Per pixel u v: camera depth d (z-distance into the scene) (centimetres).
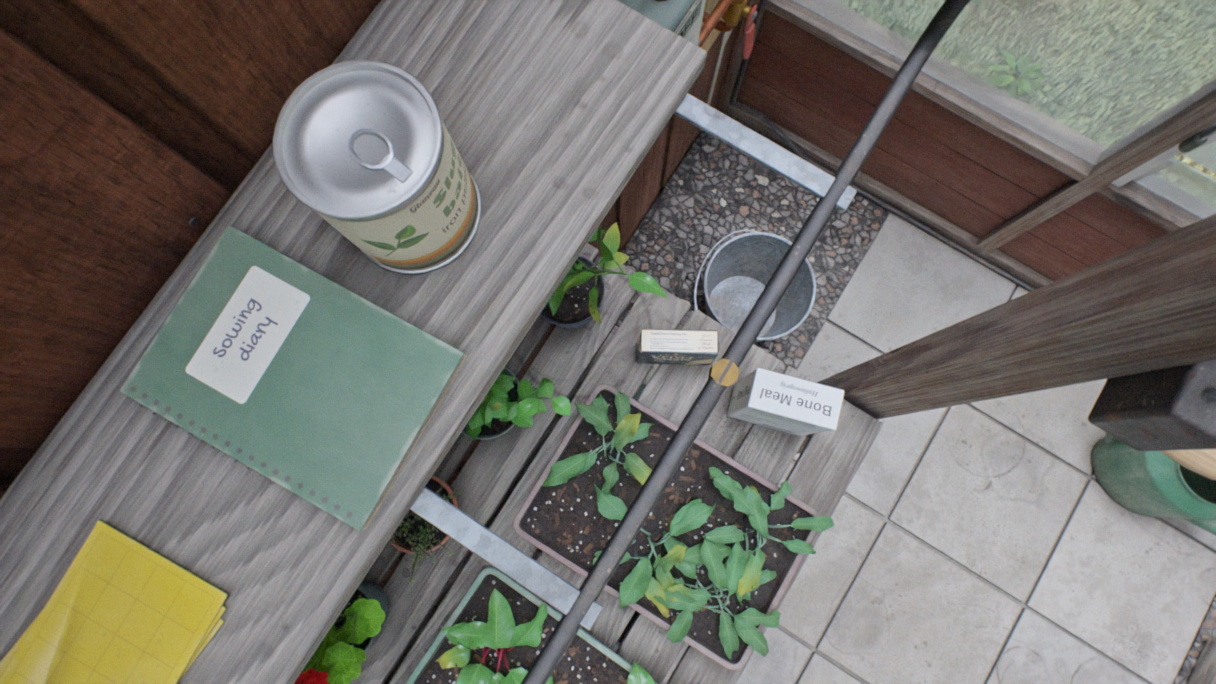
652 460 95.6
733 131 46.5
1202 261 41.2
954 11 43.5
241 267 42.0
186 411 40.6
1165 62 289.6
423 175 33.3
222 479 40.9
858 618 171.3
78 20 31.2
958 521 175.0
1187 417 46.3
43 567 40.1
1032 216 159.7
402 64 45.3
